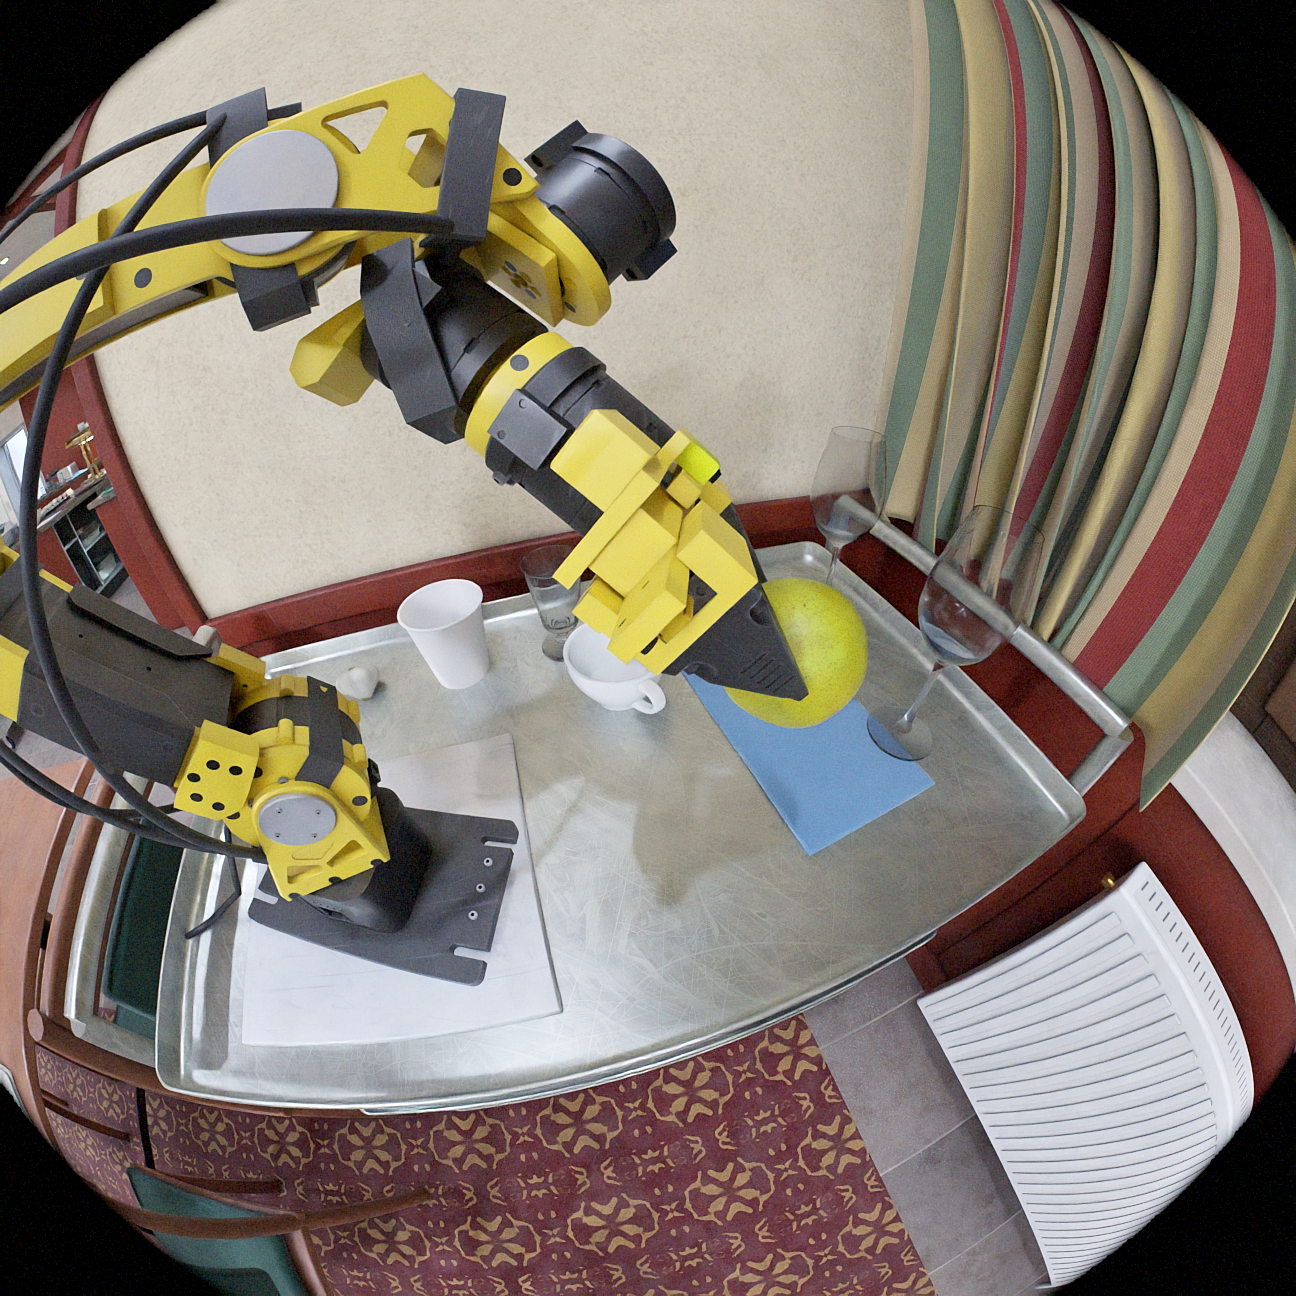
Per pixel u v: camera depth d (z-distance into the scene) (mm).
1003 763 384
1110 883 373
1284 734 240
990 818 343
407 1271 364
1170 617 240
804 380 558
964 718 431
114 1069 163
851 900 308
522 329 148
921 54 189
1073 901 490
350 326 136
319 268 107
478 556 569
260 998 234
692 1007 261
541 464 152
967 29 122
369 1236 417
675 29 241
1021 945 512
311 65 171
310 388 151
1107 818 441
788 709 189
